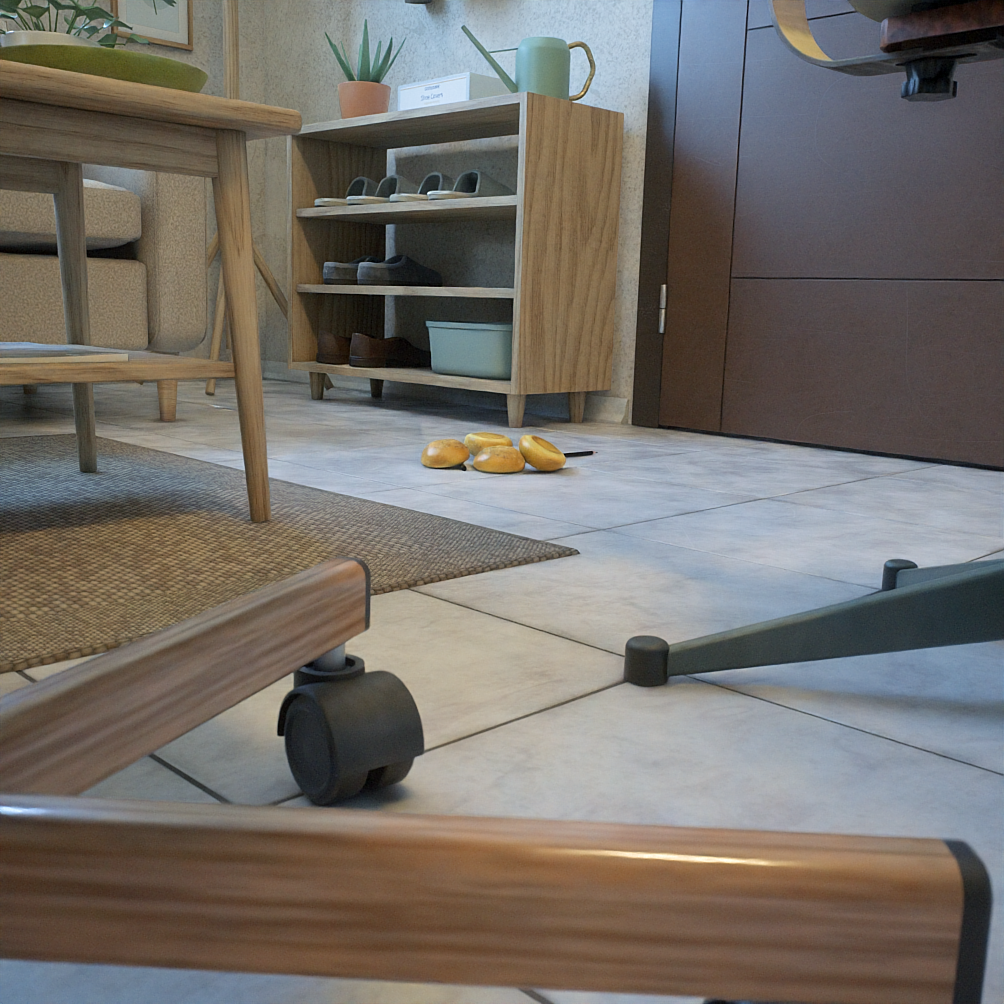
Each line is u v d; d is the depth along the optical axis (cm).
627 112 222.6
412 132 242.2
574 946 27.3
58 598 86.0
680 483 155.1
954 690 73.1
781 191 198.4
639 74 219.6
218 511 122.1
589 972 27.4
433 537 113.0
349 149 263.7
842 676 75.2
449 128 234.9
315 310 263.4
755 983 27.2
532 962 27.4
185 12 289.2
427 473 156.9
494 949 27.4
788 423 202.1
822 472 170.0
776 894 26.8
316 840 27.5
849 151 188.6
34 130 96.8
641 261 222.4
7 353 109.1
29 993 38.8
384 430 206.1
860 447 192.6
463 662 75.6
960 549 117.2
